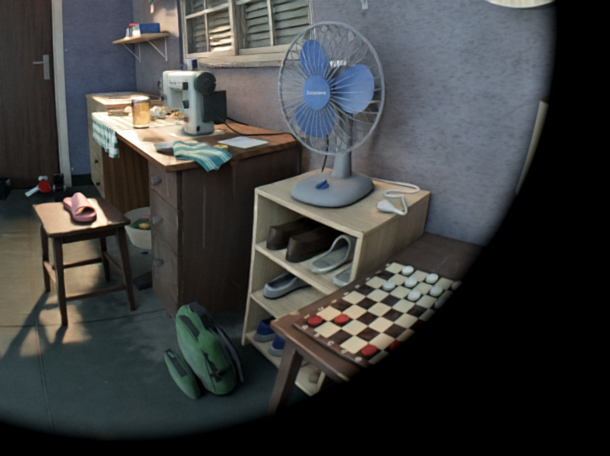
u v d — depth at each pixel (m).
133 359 0.887
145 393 0.700
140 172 2.172
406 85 0.783
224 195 1.040
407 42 0.788
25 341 0.968
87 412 0.608
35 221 2.219
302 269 0.745
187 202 1.010
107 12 3.279
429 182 0.655
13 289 1.353
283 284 0.919
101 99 2.602
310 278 0.691
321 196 0.763
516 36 0.462
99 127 1.911
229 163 1.057
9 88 3.019
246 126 1.461
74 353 0.920
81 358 0.892
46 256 1.376
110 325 1.109
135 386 0.738
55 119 3.076
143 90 3.057
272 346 0.766
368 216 0.634
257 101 1.499
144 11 3.008
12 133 2.972
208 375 0.654
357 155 0.933
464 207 0.526
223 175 1.048
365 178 0.791
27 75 3.070
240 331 0.984
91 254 1.765
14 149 2.956
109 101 2.436
